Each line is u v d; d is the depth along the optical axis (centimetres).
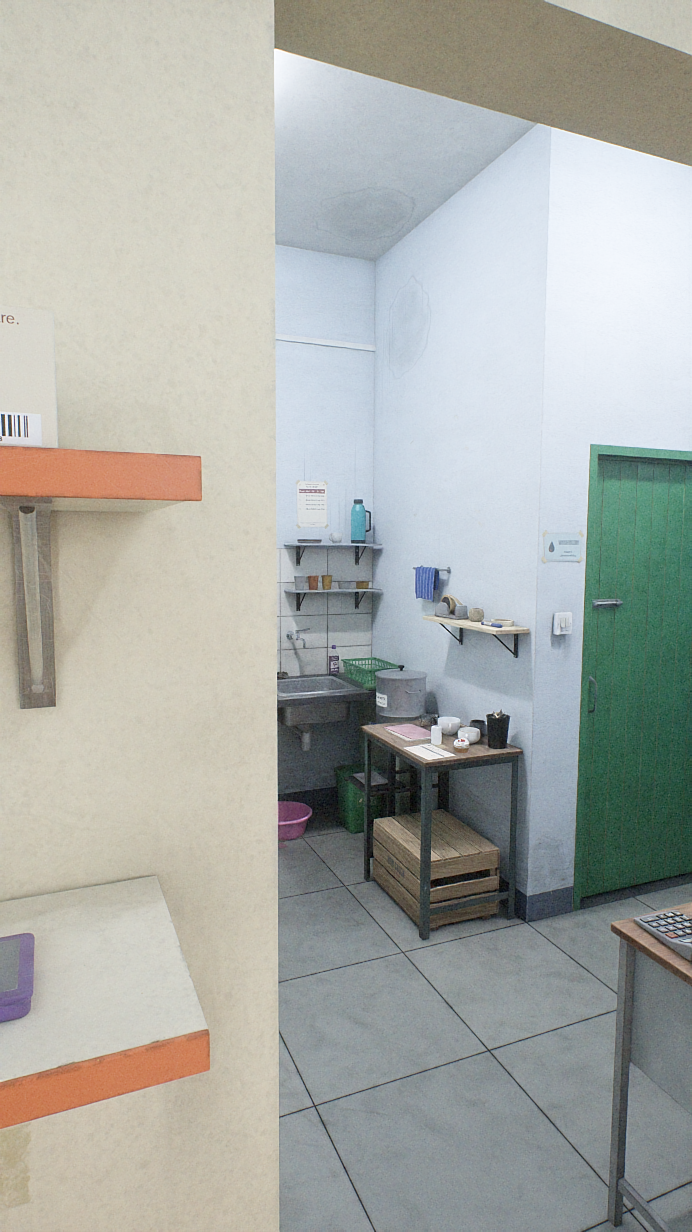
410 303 385.2
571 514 297.5
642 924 163.4
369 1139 195.5
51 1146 54.7
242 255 54.1
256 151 53.8
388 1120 201.9
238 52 52.7
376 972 271.7
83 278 50.1
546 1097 210.6
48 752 52.0
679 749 343.3
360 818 401.2
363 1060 225.3
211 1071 59.3
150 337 52.1
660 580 328.7
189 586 54.9
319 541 409.9
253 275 54.6
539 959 280.7
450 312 348.3
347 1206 175.7
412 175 324.2
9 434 32.0
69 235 49.5
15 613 50.3
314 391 415.9
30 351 32.0
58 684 51.9
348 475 428.9
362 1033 237.8
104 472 33.1
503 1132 198.0
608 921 309.3
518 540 304.4
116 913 49.7
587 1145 193.8
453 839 318.9
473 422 333.0
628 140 83.4
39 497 34.3
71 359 50.2
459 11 63.4
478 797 339.6
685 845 350.9
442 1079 217.5
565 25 65.0
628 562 320.3
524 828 307.2
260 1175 61.9
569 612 299.7
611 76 72.1
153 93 50.7
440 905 301.1
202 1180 59.8
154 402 52.7
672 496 326.8
